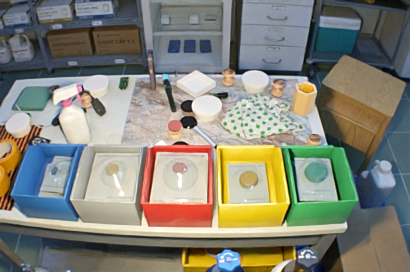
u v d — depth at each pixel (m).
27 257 1.745
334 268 1.458
